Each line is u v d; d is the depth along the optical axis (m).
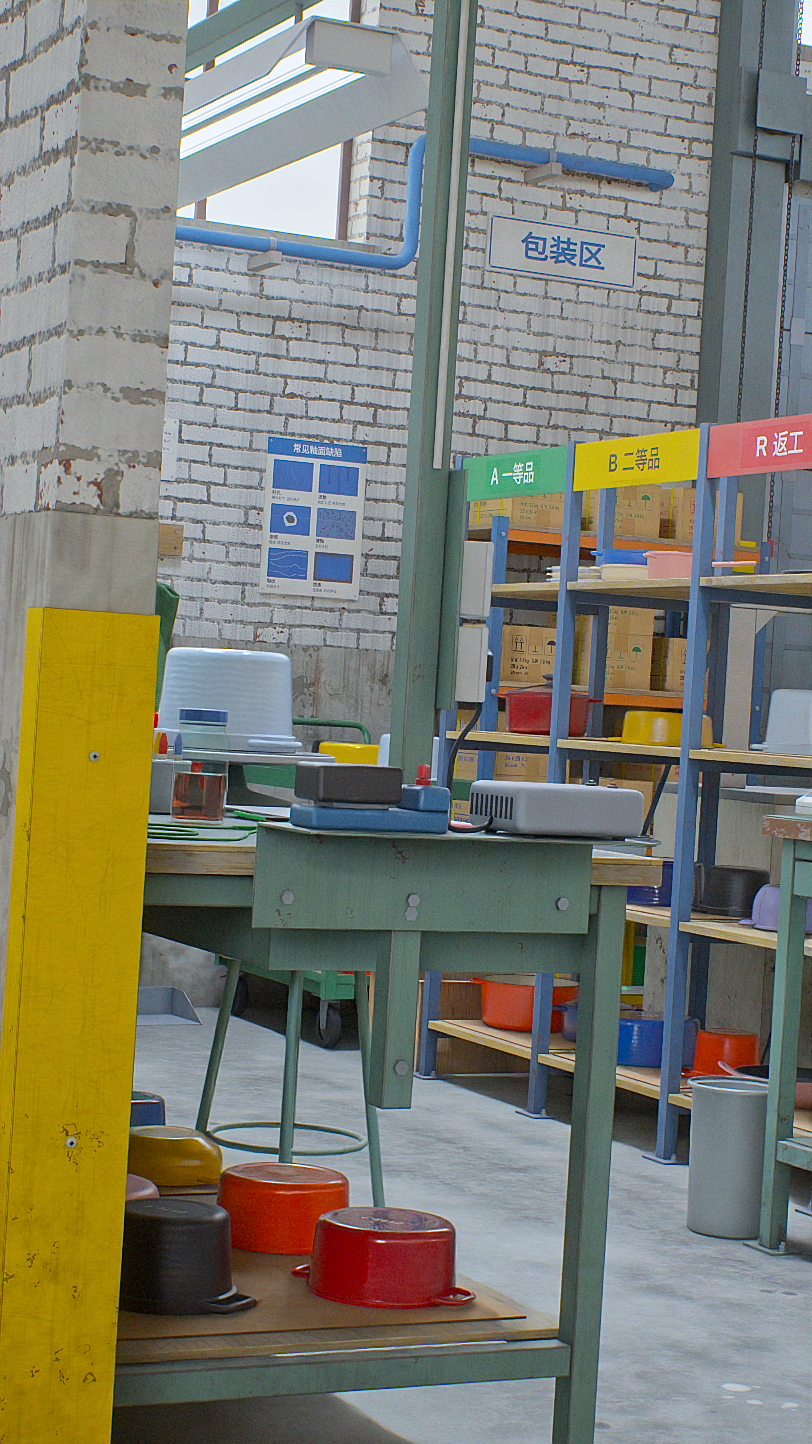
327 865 2.945
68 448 2.635
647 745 6.320
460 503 2.981
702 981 6.727
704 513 5.959
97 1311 2.671
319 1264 3.308
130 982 2.677
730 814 7.041
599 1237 3.207
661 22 9.033
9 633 2.736
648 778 8.574
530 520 8.263
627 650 8.435
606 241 8.948
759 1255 4.975
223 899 2.975
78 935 2.650
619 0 8.956
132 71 2.654
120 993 2.672
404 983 2.999
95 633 2.649
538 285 8.847
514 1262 4.777
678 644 8.521
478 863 3.030
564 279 8.879
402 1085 3.001
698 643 5.962
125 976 2.674
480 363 8.757
